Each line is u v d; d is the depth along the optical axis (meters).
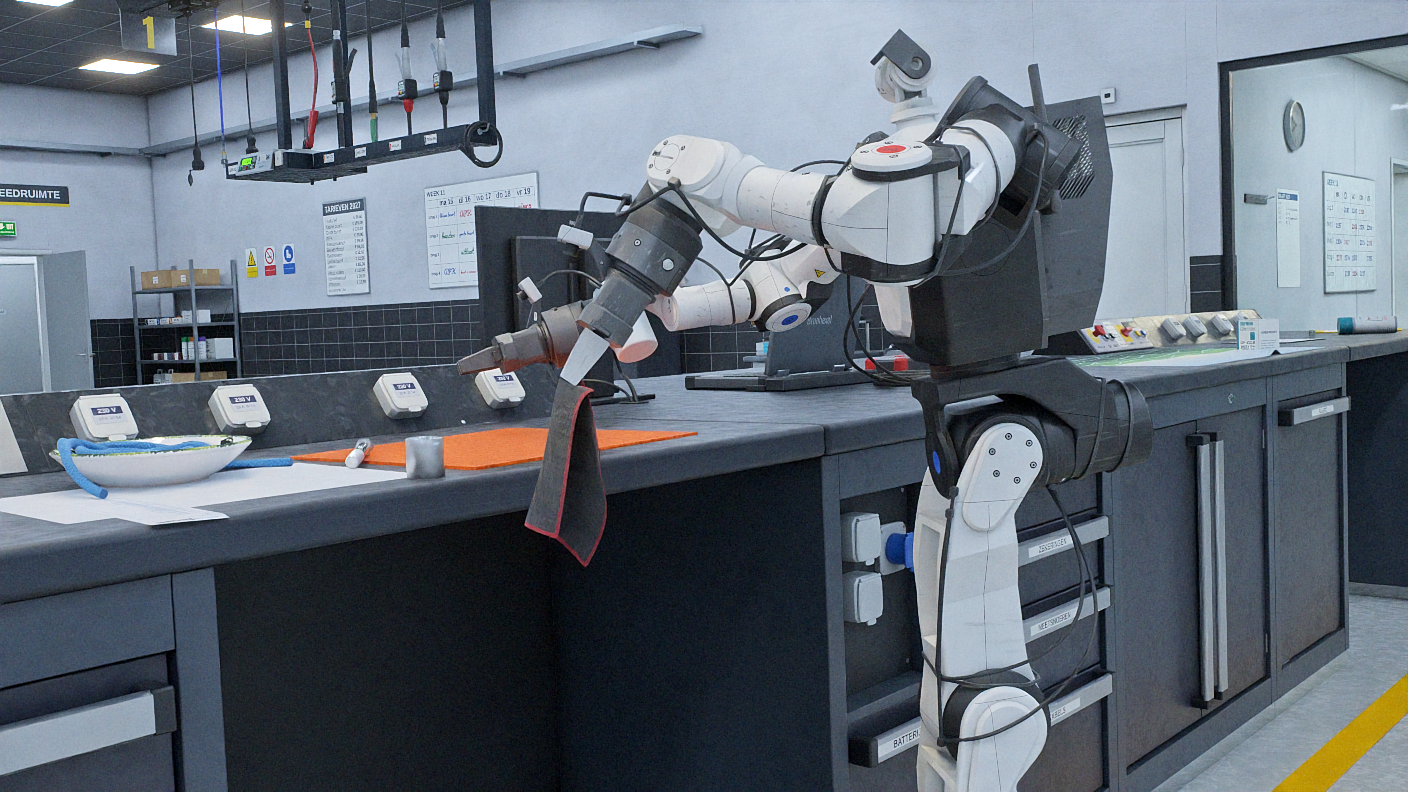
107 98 14.821
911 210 1.293
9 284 15.733
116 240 14.910
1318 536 4.010
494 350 1.971
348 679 2.198
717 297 2.089
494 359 1.964
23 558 1.180
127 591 1.264
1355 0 6.876
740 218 1.414
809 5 9.107
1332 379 4.064
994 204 1.380
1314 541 3.981
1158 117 7.665
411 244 12.167
